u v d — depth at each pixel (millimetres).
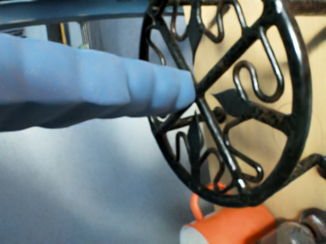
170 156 282
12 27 681
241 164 347
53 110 89
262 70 285
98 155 880
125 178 927
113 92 105
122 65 115
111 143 900
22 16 656
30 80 78
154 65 137
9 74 72
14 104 72
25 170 772
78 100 91
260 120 167
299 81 136
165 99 143
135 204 948
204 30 195
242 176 192
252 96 307
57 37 2695
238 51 171
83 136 855
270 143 297
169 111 164
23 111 83
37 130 787
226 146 202
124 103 111
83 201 859
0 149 736
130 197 938
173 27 230
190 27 208
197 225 294
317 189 251
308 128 142
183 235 329
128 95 114
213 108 367
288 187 285
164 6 235
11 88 71
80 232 856
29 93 77
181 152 1031
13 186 755
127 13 799
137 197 950
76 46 3228
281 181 162
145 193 965
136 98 124
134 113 143
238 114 183
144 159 959
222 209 323
